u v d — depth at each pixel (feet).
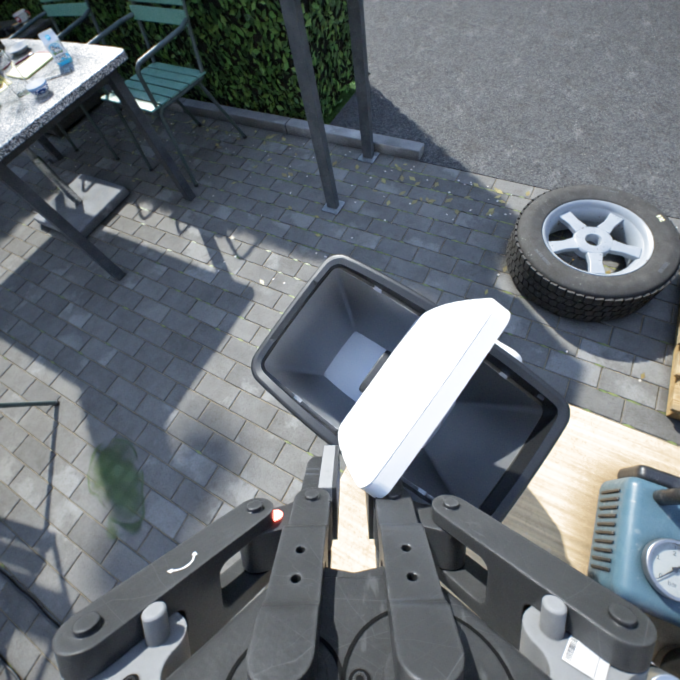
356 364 1.352
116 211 7.103
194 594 0.292
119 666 0.238
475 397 1.038
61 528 4.435
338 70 7.370
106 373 5.391
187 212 6.802
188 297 5.845
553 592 0.264
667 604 1.263
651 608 1.276
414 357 0.509
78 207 7.034
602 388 4.352
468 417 1.093
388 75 8.036
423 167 6.513
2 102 4.587
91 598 4.038
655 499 1.403
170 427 4.860
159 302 5.891
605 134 6.311
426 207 6.058
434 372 0.413
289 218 6.358
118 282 6.212
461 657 0.196
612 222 4.807
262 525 0.354
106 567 4.167
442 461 1.044
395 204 6.182
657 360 4.418
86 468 4.749
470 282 5.285
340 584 0.279
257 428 4.695
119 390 5.227
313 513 0.362
